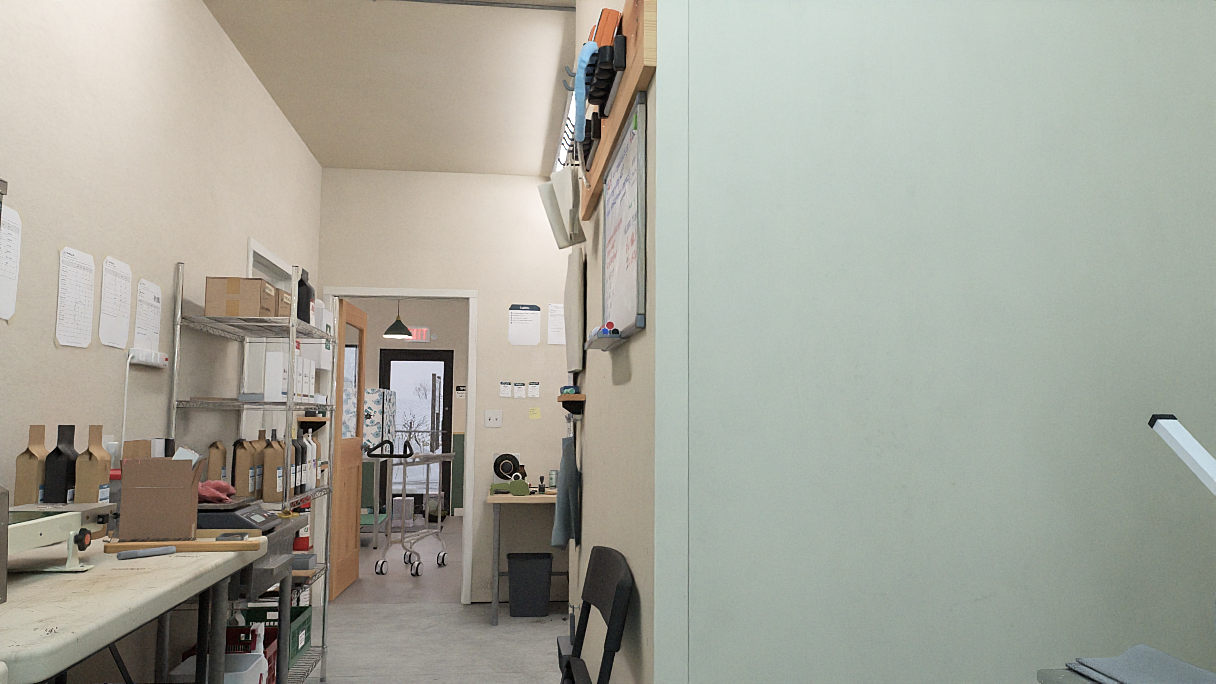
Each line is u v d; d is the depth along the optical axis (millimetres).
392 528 9867
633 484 1785
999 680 1584
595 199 2560
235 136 4127
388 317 11347
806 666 1546
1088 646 1609
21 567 1785
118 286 2899
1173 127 1721
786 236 1609
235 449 3698
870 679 1557
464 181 6176
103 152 2779
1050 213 1674
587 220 2832
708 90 1615
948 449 1610
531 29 3891
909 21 1674
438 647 4802
